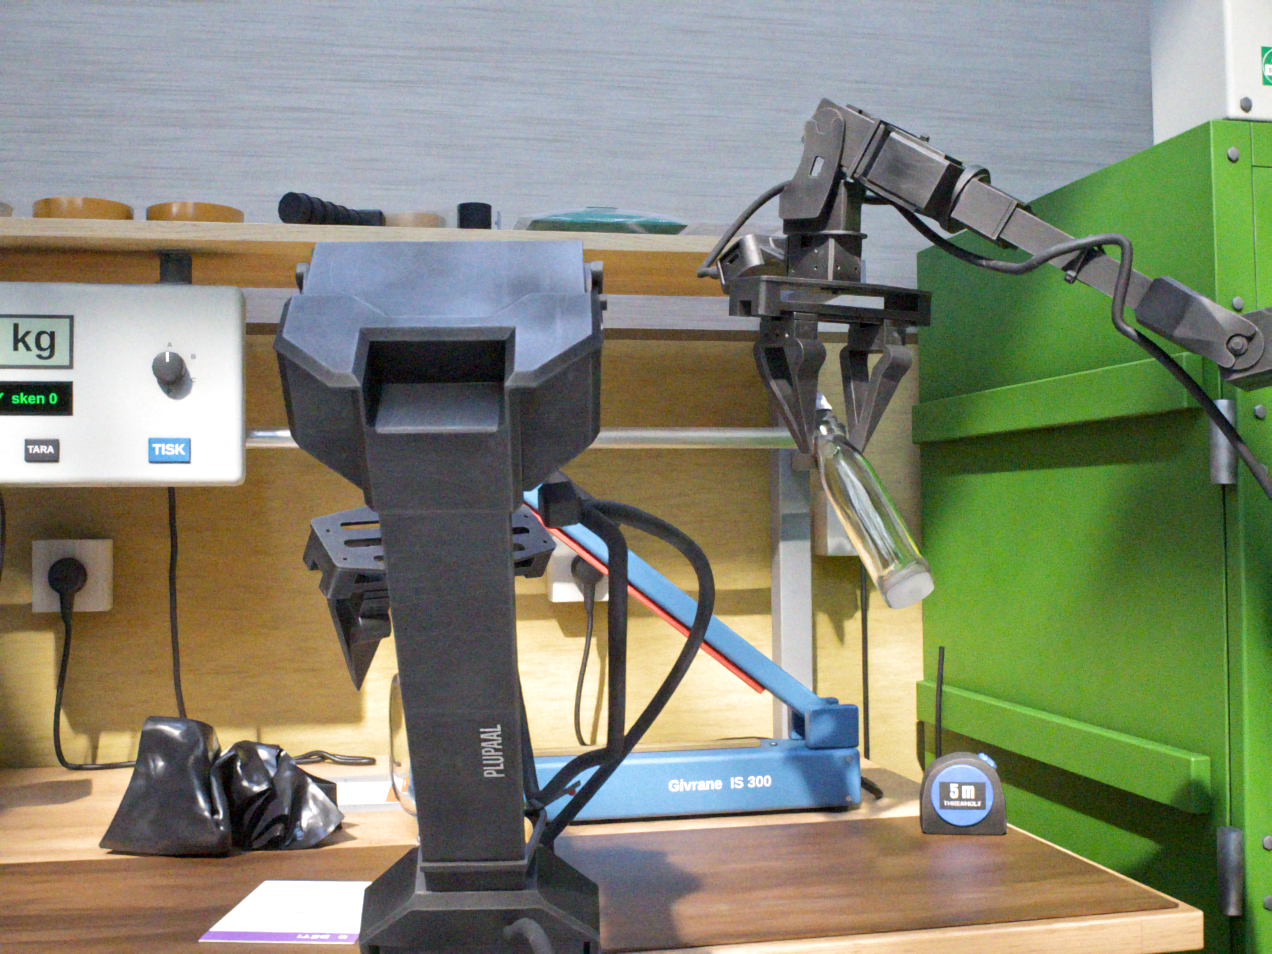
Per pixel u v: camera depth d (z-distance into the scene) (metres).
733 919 0.947
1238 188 1.176
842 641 1.784
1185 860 1.210
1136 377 1.252
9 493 1.593
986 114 1.851
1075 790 1.395
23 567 1.593
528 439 0.430
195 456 1.347
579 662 1.717
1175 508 1.227
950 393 1.682
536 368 0.392
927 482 1.749
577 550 1.289
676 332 1.756
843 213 0.909
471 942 0.568
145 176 1.635
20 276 1.498
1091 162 1.879
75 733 1.597
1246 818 1.129
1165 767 1.208
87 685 1.602
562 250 0.450
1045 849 1.129
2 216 1.417
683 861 1.107
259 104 1.664
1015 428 1.479
